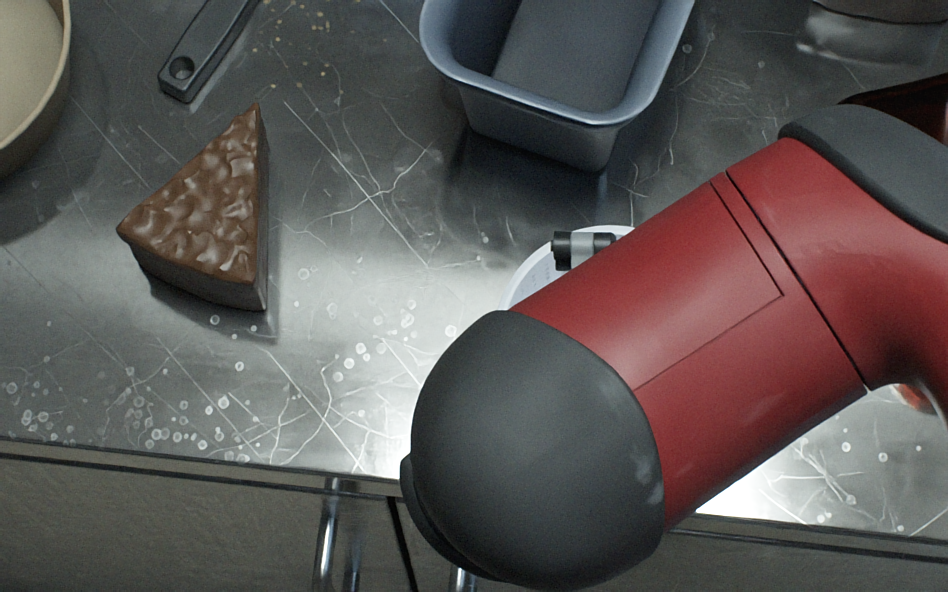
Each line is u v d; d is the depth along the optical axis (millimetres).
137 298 1223
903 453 1187
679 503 658
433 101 1255
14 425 1202
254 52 1266
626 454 639
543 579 657
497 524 644
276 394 1204
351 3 1274
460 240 1229
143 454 1197
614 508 643
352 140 1248
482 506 643
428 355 1209
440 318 1215
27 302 1223
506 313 666
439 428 653
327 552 1293
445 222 1232
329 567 1292
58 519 1423
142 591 1707
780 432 656
